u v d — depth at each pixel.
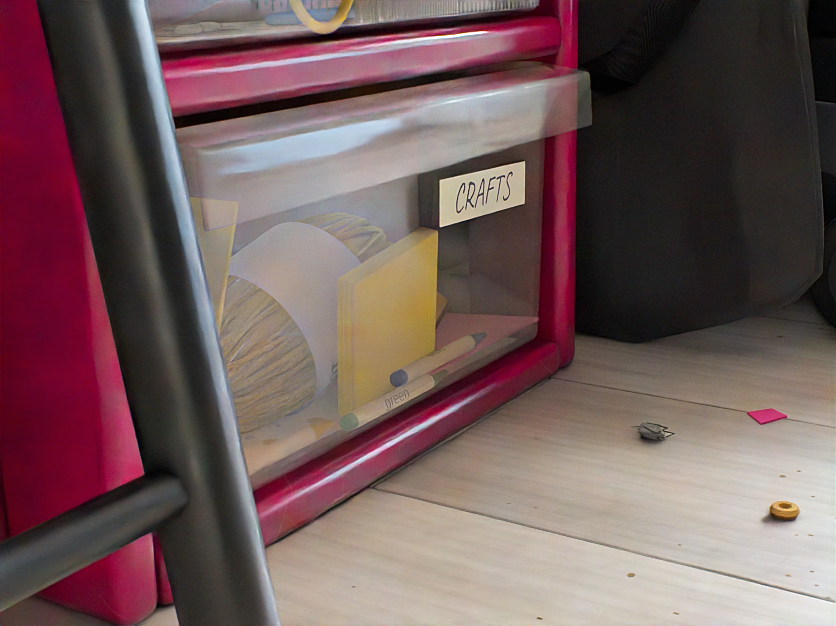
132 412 0.185
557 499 0.607
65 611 0.514
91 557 0.169
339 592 0.524
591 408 0.727
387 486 0.627
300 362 0.609
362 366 0.630
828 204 0.840
